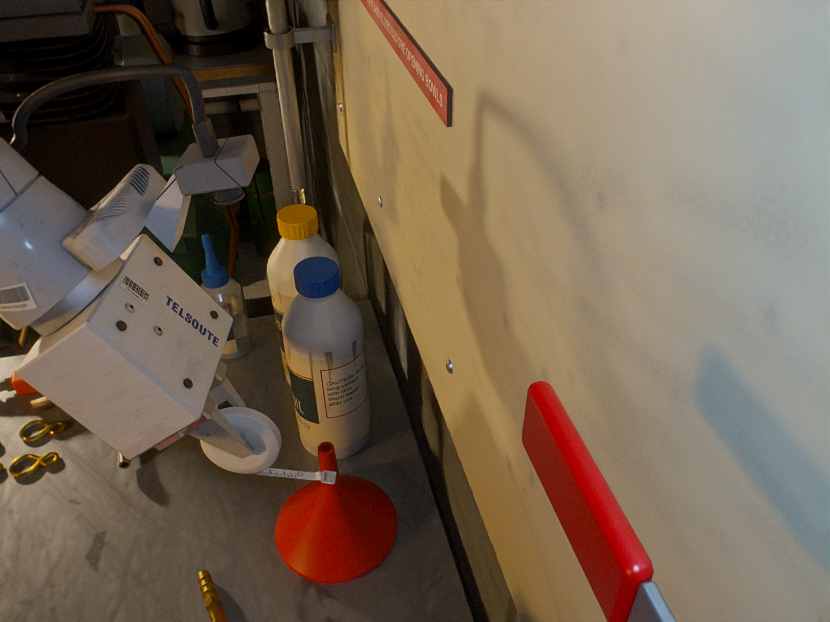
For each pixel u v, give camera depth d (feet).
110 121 2.783
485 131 0.796
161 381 1.268
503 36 0.694
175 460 2.067
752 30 0.356
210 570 1.787
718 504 0.456
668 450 0.508
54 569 1.796
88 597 1.735
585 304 0.607
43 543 1.856
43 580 1.772
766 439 0.398
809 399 0.359
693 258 0.439
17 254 1.177
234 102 6.447
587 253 0.587
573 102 0.567
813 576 0.378
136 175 1.292
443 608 1.698
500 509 1.003
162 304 1.385
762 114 0.359
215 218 3.692
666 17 0.426
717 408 0.440
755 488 0.415
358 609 1.699
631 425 0.559
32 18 2.438
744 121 0.373
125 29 4.244
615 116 0.505
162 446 1.354
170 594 1.737
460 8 0.812
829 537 0.361
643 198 0.486
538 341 0.737
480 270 0.906
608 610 0.325
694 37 0.403
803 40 0.325
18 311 1.221
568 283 0.636
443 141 0.983
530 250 0.717
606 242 0.550
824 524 0.363
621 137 0.501
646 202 0.483
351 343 1.810
